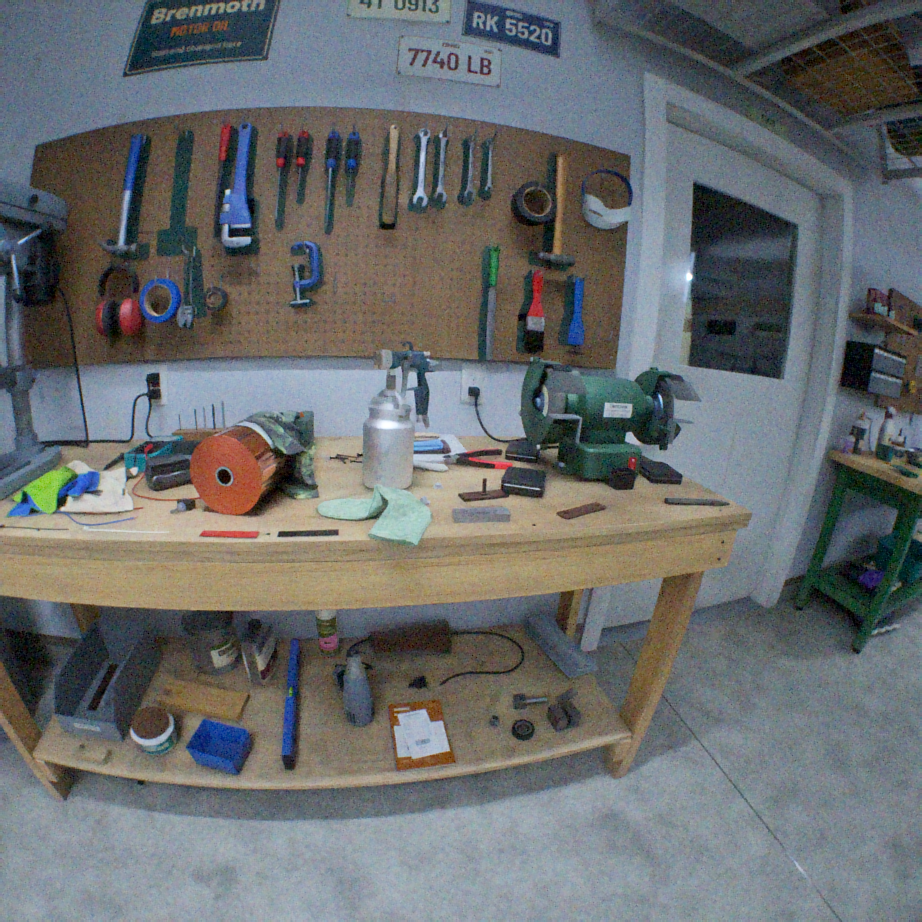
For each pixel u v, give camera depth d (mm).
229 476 653
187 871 661
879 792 784
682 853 799
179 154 835
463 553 652
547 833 903
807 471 1685
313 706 1050
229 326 1010
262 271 989
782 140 1166
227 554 570
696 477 1635
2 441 929
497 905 709
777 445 1704
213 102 826
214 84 807
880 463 1498
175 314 928
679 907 650
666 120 1176
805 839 735
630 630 1769
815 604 1887
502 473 934
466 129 980
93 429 1009
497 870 802
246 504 637
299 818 891
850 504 1872
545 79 988
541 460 1049
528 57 956
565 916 673
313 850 809
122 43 668
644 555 738
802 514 1744
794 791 905
